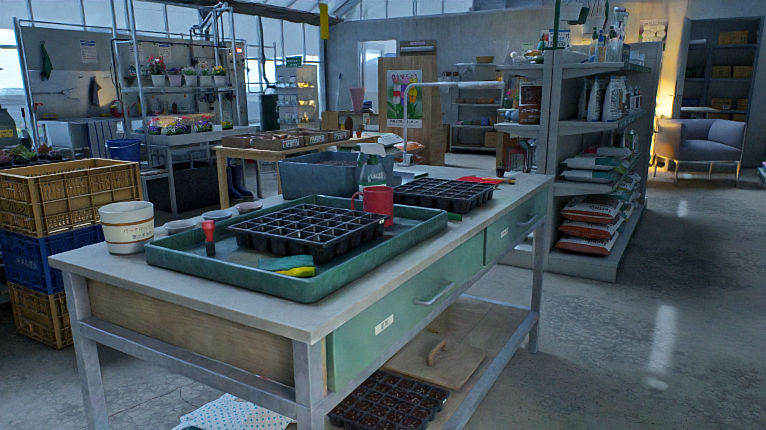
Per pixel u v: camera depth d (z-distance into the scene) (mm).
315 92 9543
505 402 1985
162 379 2159
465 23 8873
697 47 9416
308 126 6571
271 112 8542
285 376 943
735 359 2278
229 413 1523
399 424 1465
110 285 1173
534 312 2290
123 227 1180
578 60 3464
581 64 2992
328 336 895
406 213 1457
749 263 3476
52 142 5964
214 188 5283
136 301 1134
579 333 2526
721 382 2105
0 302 2562
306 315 875
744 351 2345
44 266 2303
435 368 1801
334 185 1636
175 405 1983
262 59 8810
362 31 9898
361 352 975
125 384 2124
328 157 1972
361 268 1040
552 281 3189
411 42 9424
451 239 1294
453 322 2200
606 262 3159
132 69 6705
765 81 6999
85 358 1239
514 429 1830
